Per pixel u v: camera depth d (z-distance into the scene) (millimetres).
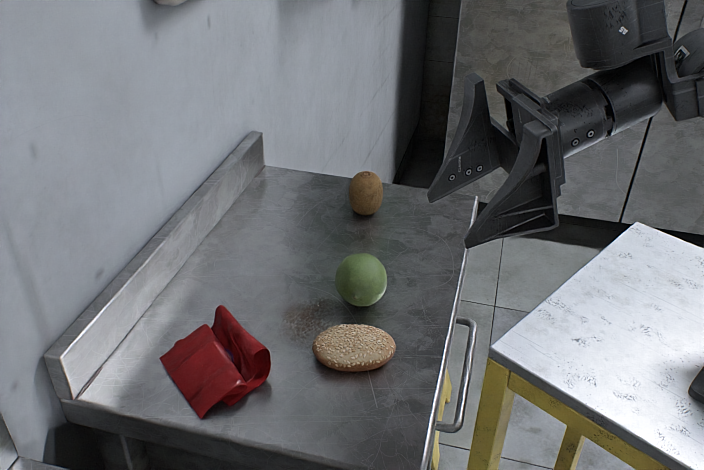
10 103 548
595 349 725
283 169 1082
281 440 627
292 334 752
